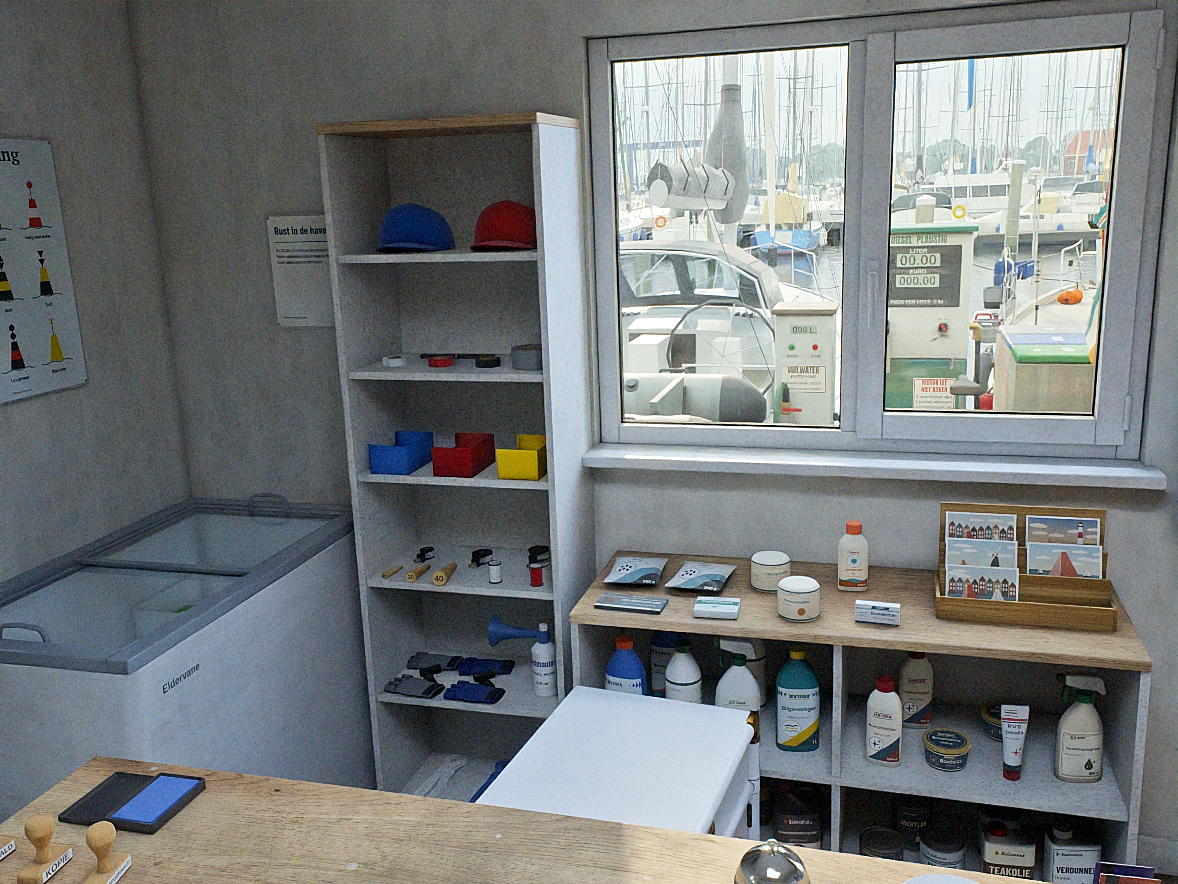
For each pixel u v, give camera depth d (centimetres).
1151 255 237.8
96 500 280.8
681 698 251.5
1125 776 223.9
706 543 277.5
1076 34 230.0
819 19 245.1
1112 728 237.5
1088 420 247.3
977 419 253.9
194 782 144.3
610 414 281.2
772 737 254.8
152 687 207.9
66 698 207.0
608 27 253.9
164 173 295.7
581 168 263.0
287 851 130.7
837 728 234.9
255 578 241.6
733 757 207.1
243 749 237.9
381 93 273.1
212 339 304.0
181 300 303.8
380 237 260.9
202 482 316.5
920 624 230.7
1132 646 217.1
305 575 260.3
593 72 261.7
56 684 206.9
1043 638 222.0
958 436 256.0
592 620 241.9
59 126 265.4
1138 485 236.1
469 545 295.5
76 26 270.1
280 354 299.1
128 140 288.6
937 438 257.4
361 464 267.1
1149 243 237.4
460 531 295.5
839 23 244.1
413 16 266.2
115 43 283.2
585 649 251.1
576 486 267.1
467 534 295.1
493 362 257.9
